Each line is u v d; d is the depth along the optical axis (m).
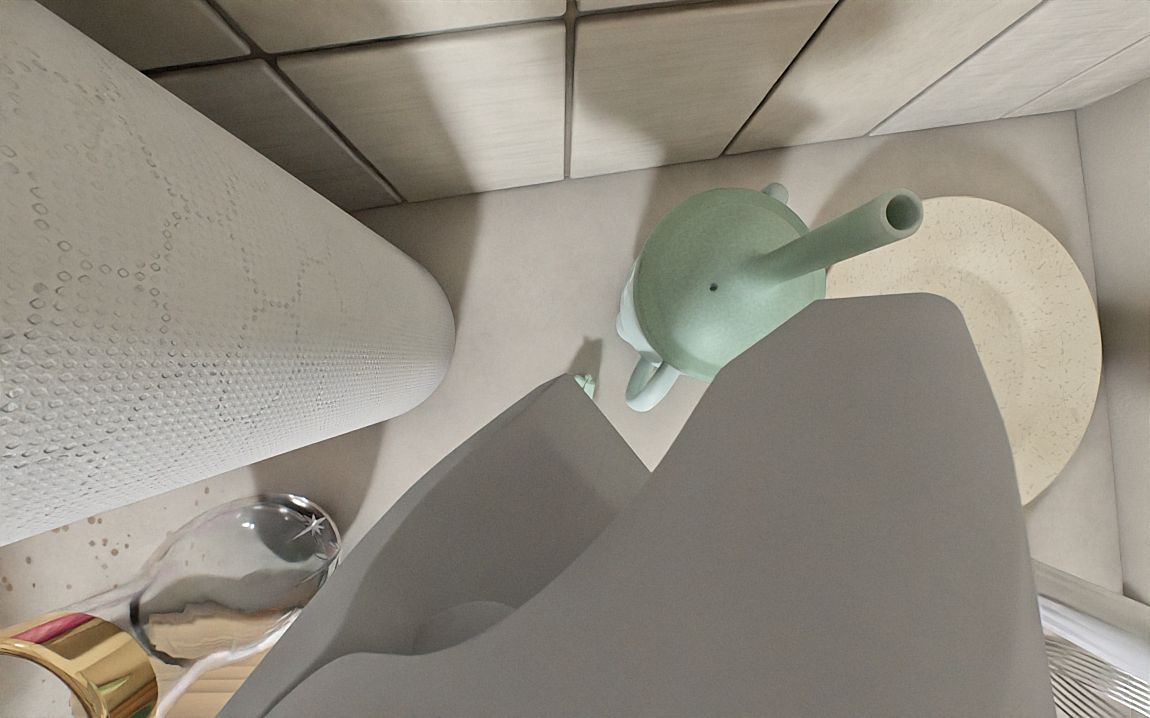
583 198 0.216
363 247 0.124
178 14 0.090
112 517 0.205
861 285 0.203
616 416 0.222
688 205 0.139
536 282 0.216
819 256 0.089
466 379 0.215
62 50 0.050
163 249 0.056
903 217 0.075
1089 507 0.246
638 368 0.200
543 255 0.215
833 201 0.226
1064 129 0.235
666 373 0.152
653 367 0.204
